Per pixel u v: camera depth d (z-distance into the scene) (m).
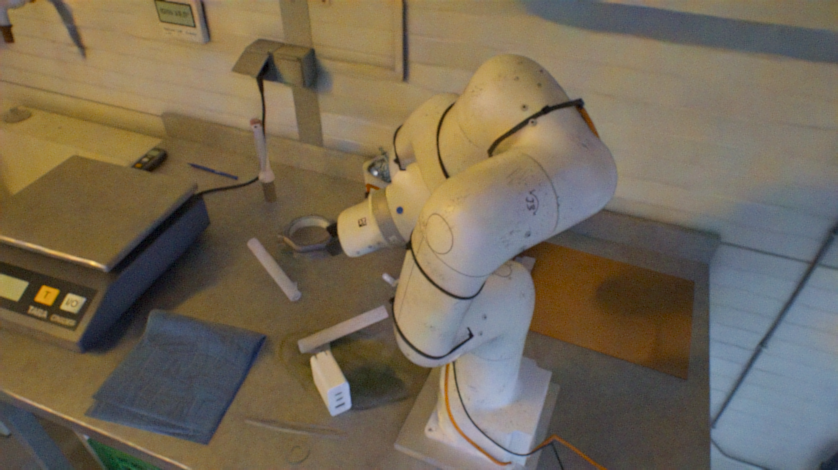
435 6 0.981
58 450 1.234
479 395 0.720
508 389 0.721
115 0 1.229
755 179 0.963
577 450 0.769
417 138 0.614
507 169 0.435
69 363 0.891
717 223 1.037
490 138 0.504
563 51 0.948
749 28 0.831
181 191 1.043
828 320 1.076
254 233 1.131
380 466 0.767
